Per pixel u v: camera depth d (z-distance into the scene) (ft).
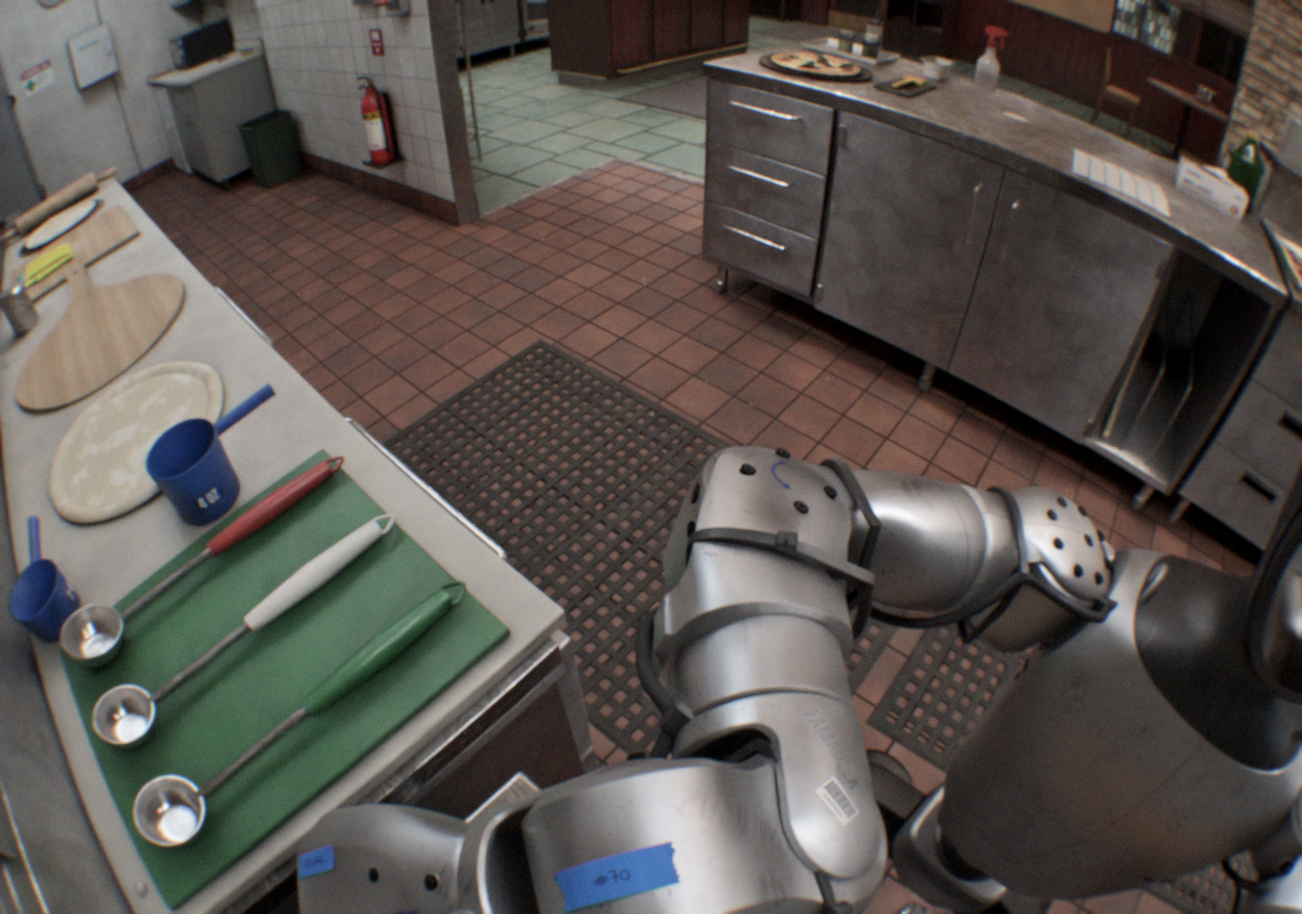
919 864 1.614
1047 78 19.649
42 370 2.654
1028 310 5.261
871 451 6.259
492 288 8.517
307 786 1.337
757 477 0.831
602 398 6.858
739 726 0.561
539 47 20.522
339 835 0.548
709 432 6.497
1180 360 6.257
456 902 0.447
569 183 10.912
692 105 14.268
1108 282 4.511
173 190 13.356
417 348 7.625
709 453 6.273
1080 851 0.921
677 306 8.053
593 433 6.500
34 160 11.066
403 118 9.197
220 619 1.664
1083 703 0.887
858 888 0.457
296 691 1.520
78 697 1.422
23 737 1.142
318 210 10.939
